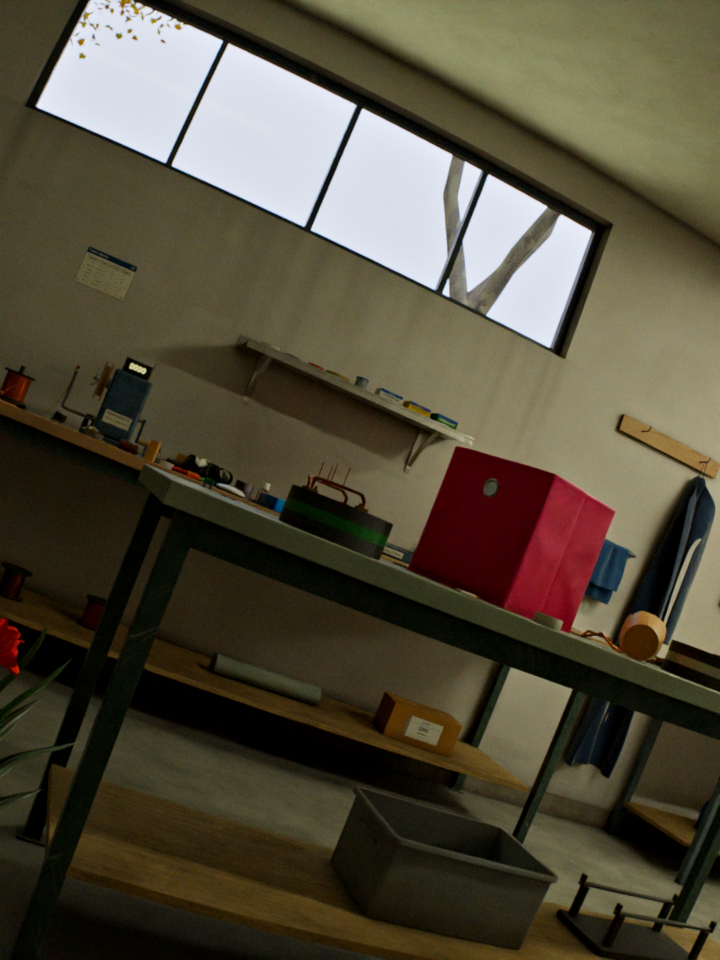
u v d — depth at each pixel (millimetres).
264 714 4055
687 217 4407
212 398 3921
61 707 3145
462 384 4214
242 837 1984
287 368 3973
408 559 3664
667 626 4365
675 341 4504
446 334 4179
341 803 3365
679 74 3264
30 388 3719
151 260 3816
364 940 1671
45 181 3678
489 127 4176
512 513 1891
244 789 3084
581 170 4314
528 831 3980
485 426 4256
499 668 4311
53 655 3799
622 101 3634
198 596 3956
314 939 1629
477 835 2144
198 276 3873
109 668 3865
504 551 1876
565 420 4363
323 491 4073
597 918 2230
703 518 4432
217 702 3997
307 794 3314
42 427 3030
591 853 3967
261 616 4034
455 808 3929
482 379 4238
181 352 3874
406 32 3779
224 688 3446
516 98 3978
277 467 4013
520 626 1678
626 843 4419
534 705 4415
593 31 3234
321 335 4028
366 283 4067
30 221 3674
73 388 3766
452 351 4192
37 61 3629
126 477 3158
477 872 1842
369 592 1620
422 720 3769
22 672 3358
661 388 4497
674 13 2913
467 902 1842
